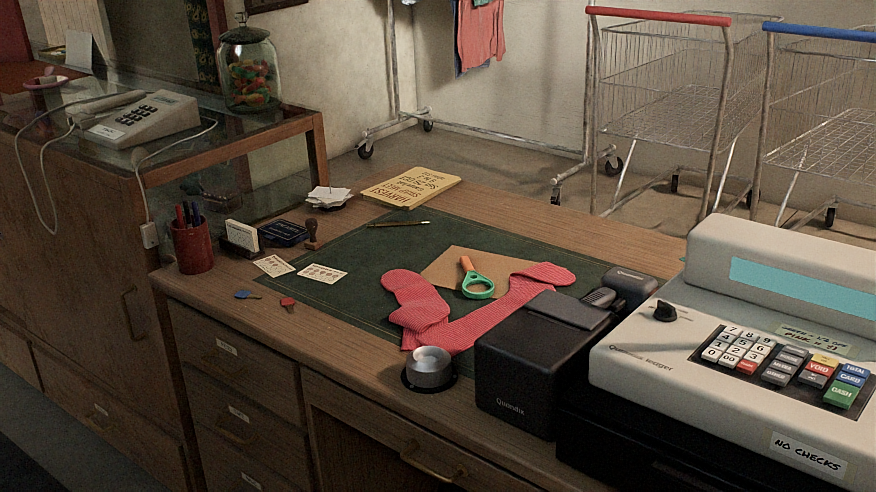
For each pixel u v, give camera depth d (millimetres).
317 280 1604
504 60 4301
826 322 1086
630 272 1433
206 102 2147
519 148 4421
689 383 990
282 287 1584
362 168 4250
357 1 4250
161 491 2181
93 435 2401
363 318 1470
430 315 1436
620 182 3309
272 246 1748
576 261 1630
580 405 1056
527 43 4169
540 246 1695
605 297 1398
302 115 1938
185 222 1667
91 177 1705
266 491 1690
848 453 881
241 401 1615
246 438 1660
